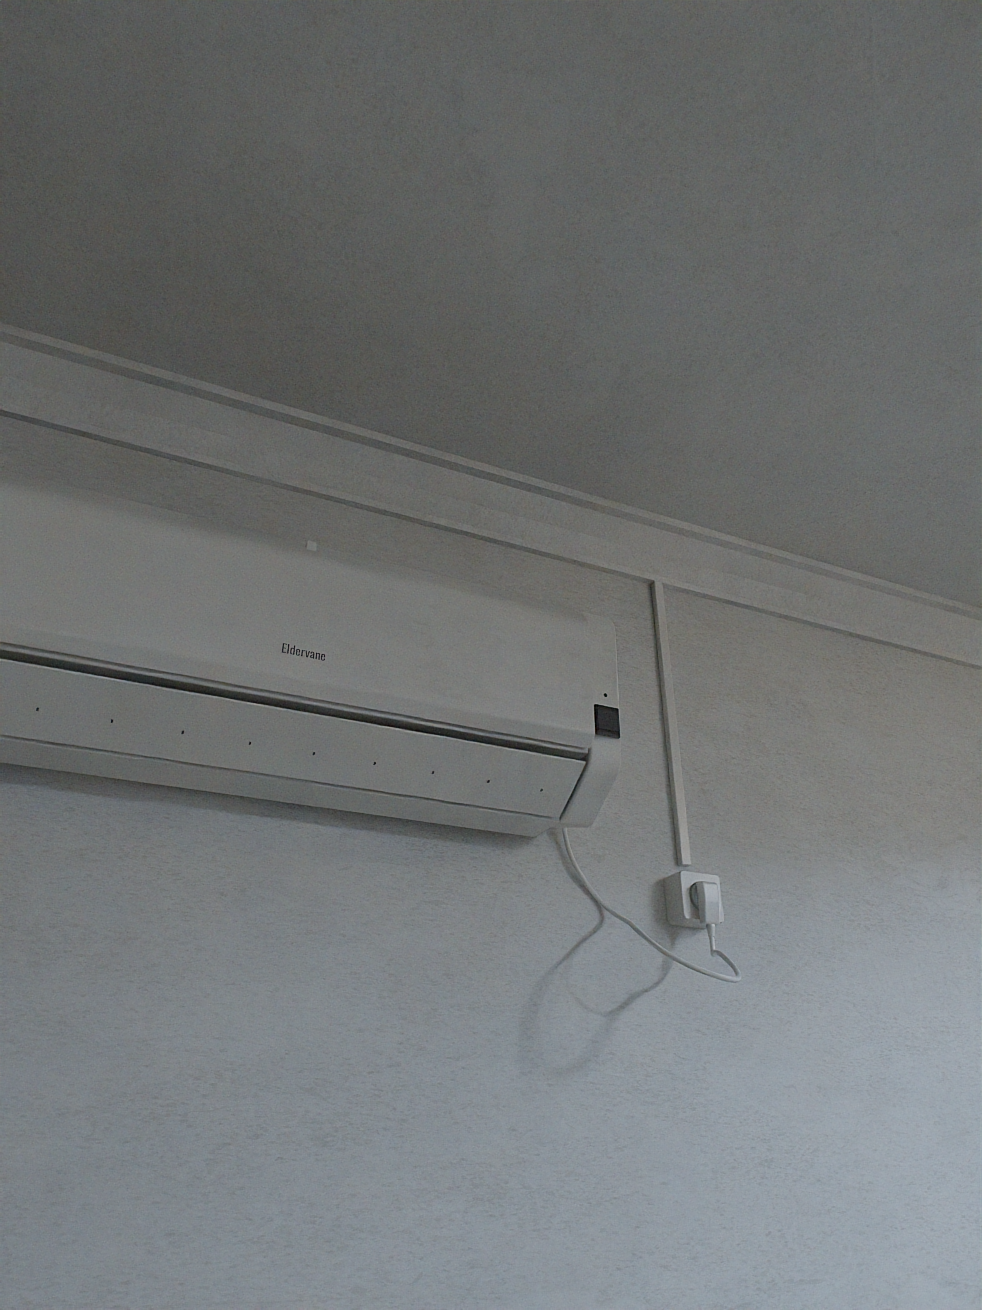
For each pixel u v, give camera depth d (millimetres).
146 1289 870
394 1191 992
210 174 997
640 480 1440
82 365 1213
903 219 1044
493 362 1229
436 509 1405
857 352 1214
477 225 1051
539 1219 1039
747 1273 1108
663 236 1063
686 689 1477
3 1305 824
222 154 977
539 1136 1079
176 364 1232
